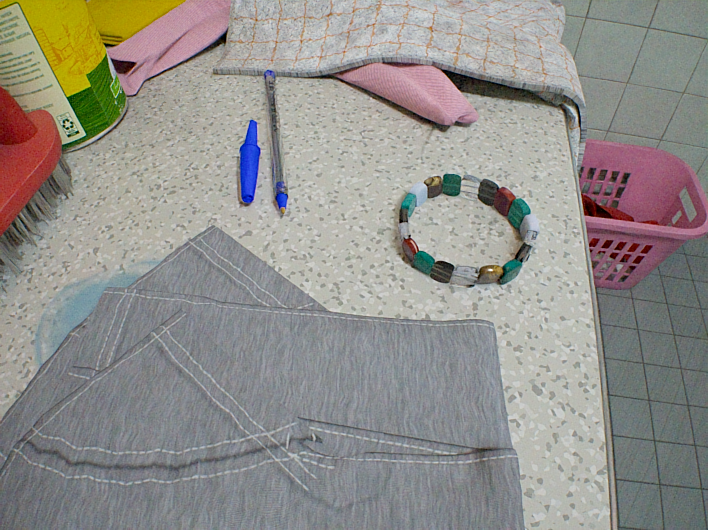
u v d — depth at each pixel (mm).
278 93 323
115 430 167
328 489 155
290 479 157
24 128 233
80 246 237
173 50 354
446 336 194
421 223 243
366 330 199
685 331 1225
